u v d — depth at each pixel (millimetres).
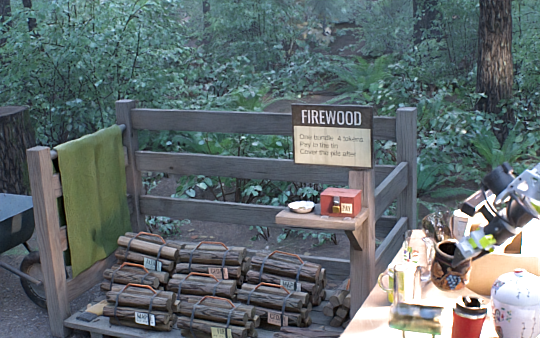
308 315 3807
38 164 3774
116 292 3910
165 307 3794
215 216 4454
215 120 4301
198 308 3706
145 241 4309
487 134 7144
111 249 4430
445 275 1651
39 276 4316
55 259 3914
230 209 4403
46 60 8329
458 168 6675
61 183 3977
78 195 4093
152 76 8450
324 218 3026
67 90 7910
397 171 3718
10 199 4661
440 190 6151
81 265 4148
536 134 6967
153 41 12760
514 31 10463
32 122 8487
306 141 3168
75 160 4046
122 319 3917
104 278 4386
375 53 16265
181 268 4118
